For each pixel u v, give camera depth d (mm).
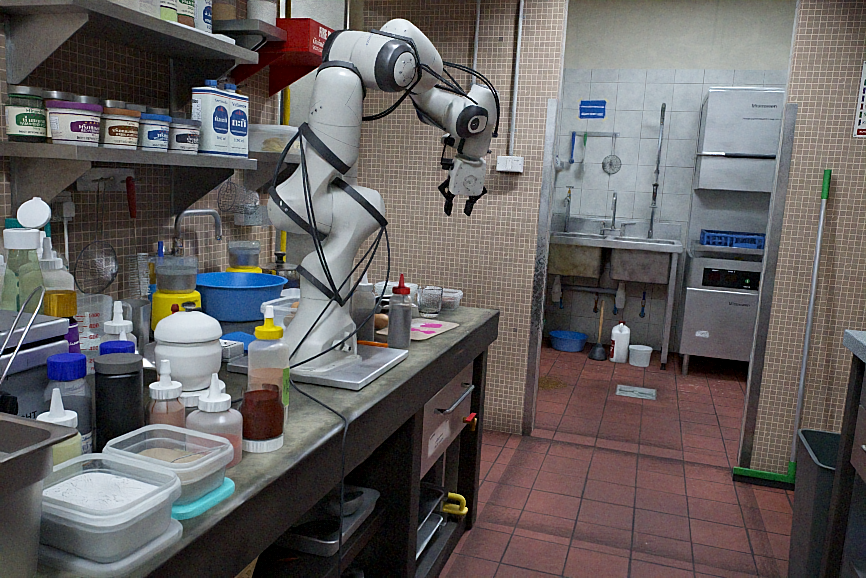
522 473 2991
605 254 5234
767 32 4935
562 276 5551
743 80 5022
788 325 3022
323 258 1448
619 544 2437
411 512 1761
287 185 1480
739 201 5073
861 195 2874
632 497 2816
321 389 1421
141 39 1729
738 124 4420
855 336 1658
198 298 1808
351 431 1254
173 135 1774
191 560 825
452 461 2431
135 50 1883
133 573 748
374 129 3468
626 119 5295
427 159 3407
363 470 1768
